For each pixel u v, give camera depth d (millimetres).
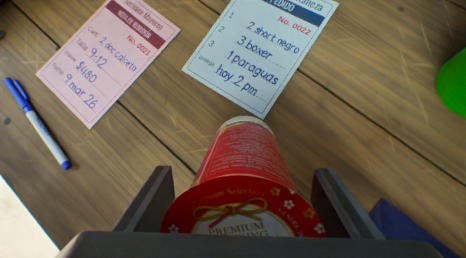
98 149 287
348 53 273
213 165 129
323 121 260
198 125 277
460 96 226
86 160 286
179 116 283
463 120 242
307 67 275
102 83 305
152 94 293
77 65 315
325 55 276
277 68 279
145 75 300
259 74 280
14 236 1207
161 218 119
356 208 97
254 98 275
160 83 295
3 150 303
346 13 283
